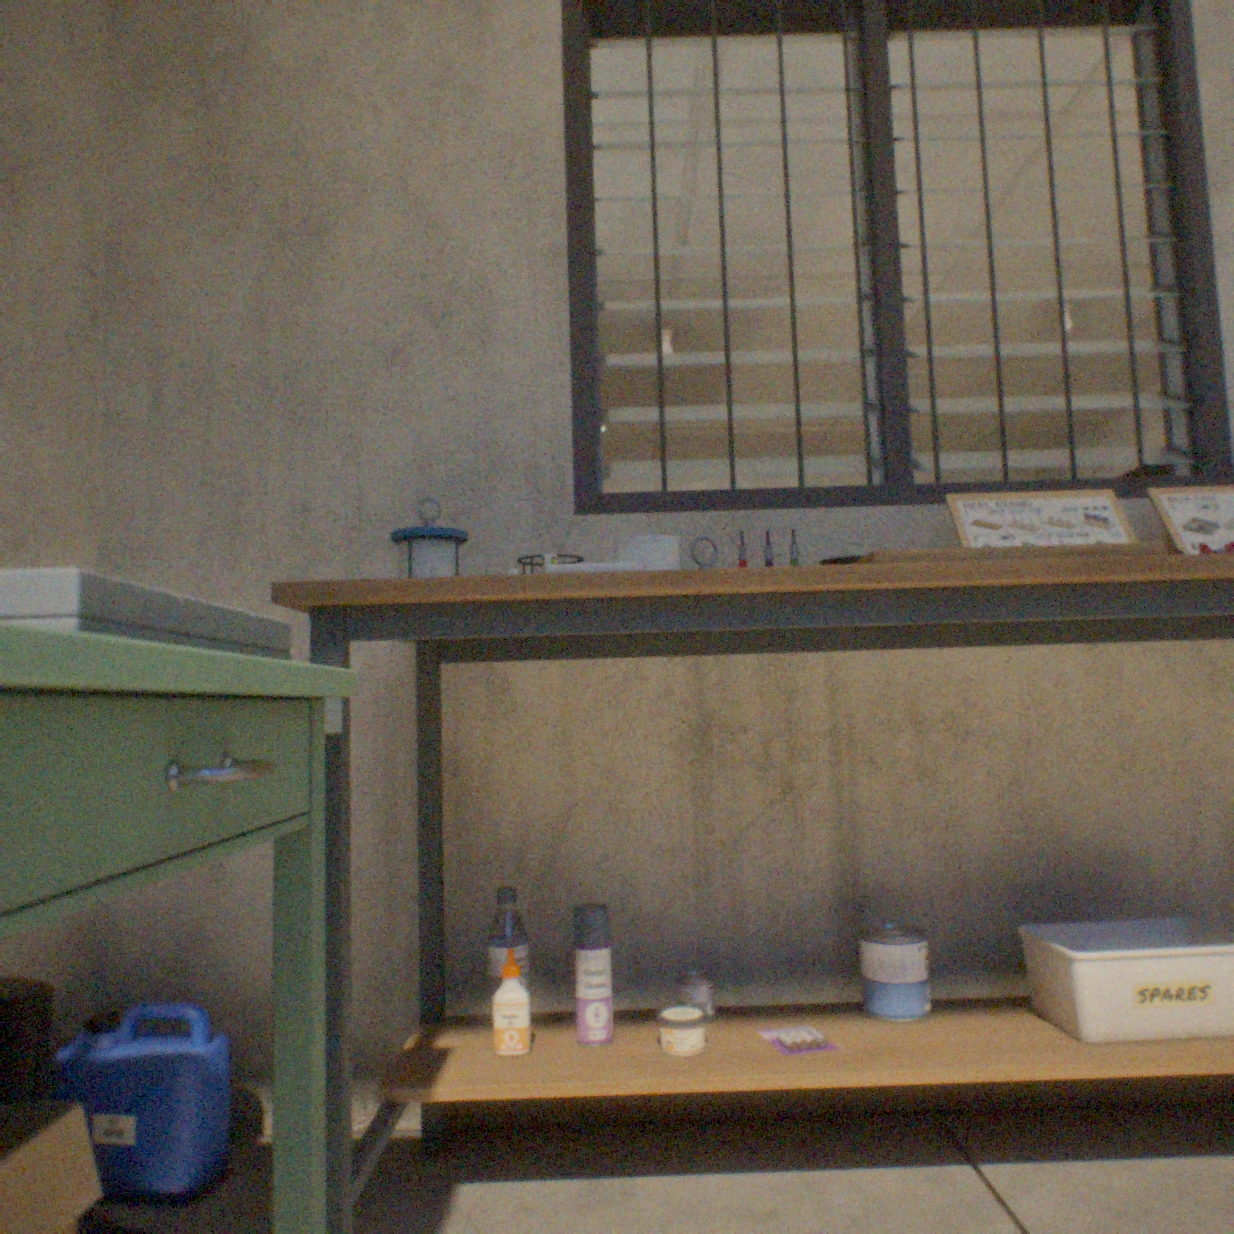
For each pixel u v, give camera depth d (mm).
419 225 1912
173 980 1773
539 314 1897
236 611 870
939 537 1861
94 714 598
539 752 1816
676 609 1161
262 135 1928
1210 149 1939
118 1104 1530
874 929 1695
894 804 1812
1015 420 7159
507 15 1956
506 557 1851
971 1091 1764
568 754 1816
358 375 1883
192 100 1934
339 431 1872
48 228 1711
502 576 1123
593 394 1911
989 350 1955
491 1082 1397
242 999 1770
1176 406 1967
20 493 1608
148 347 1885
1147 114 2040
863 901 1795
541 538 1855
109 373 1880
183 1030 1764
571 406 1880
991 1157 1576
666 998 1776
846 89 1950
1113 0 2035
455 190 1920
